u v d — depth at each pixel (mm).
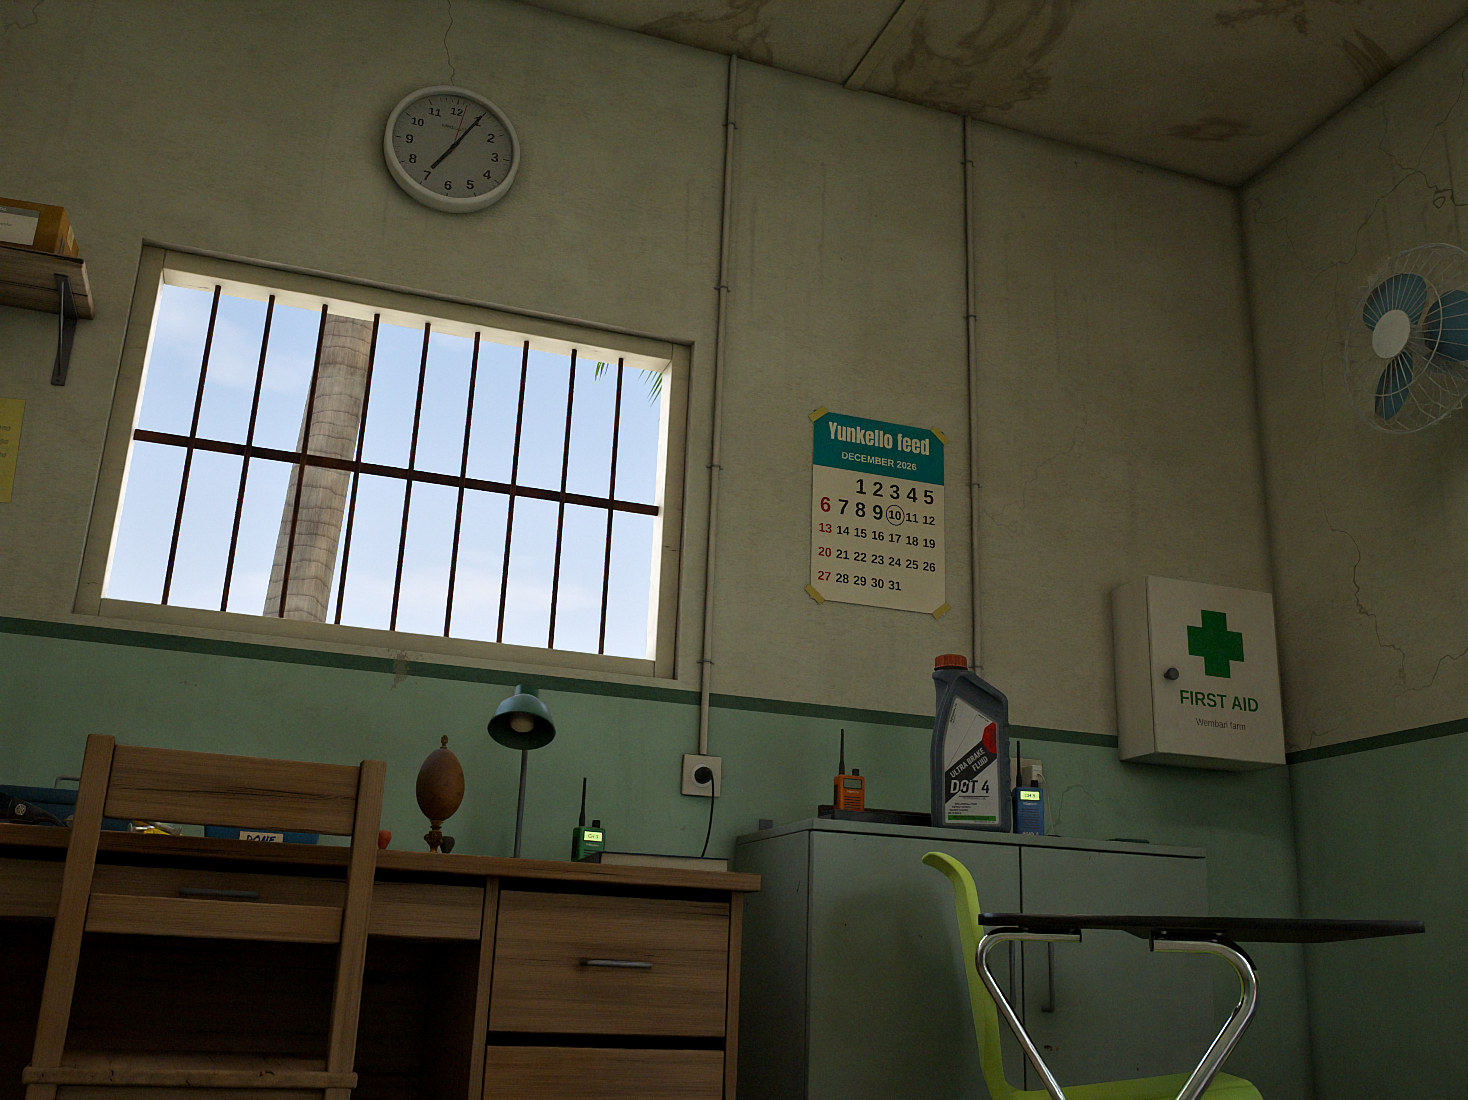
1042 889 2604
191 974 2425
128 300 2761
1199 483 3560
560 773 2790
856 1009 2416
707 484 3082
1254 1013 1913
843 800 2758
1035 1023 2523
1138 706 3199
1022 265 3563
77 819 1820
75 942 1780
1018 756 2783
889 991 2446
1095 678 3286
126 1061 1871
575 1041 2614
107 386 2700
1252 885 3273
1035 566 3317
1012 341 3483
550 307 3074
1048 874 2617
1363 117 3459
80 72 2858
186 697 2590
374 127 3051
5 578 2541
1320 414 3467
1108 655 3317
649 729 2879
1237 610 3293
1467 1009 2808
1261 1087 3130
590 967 2117
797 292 3306
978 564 3244
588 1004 2100
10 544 2560
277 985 2467
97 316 2731
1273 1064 3158
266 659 2659
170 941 2429
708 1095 2122
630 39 3348
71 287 2591
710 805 2878
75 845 1811
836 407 3253
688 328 3177
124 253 2784
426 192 2999
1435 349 2738
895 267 3424
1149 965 2635
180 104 2913
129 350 2763
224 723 2600
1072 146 3739
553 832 2752
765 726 2968
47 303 2659
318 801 1953
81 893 1799
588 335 3119
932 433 3320
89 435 2663
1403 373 2810
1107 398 3535
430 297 3015
